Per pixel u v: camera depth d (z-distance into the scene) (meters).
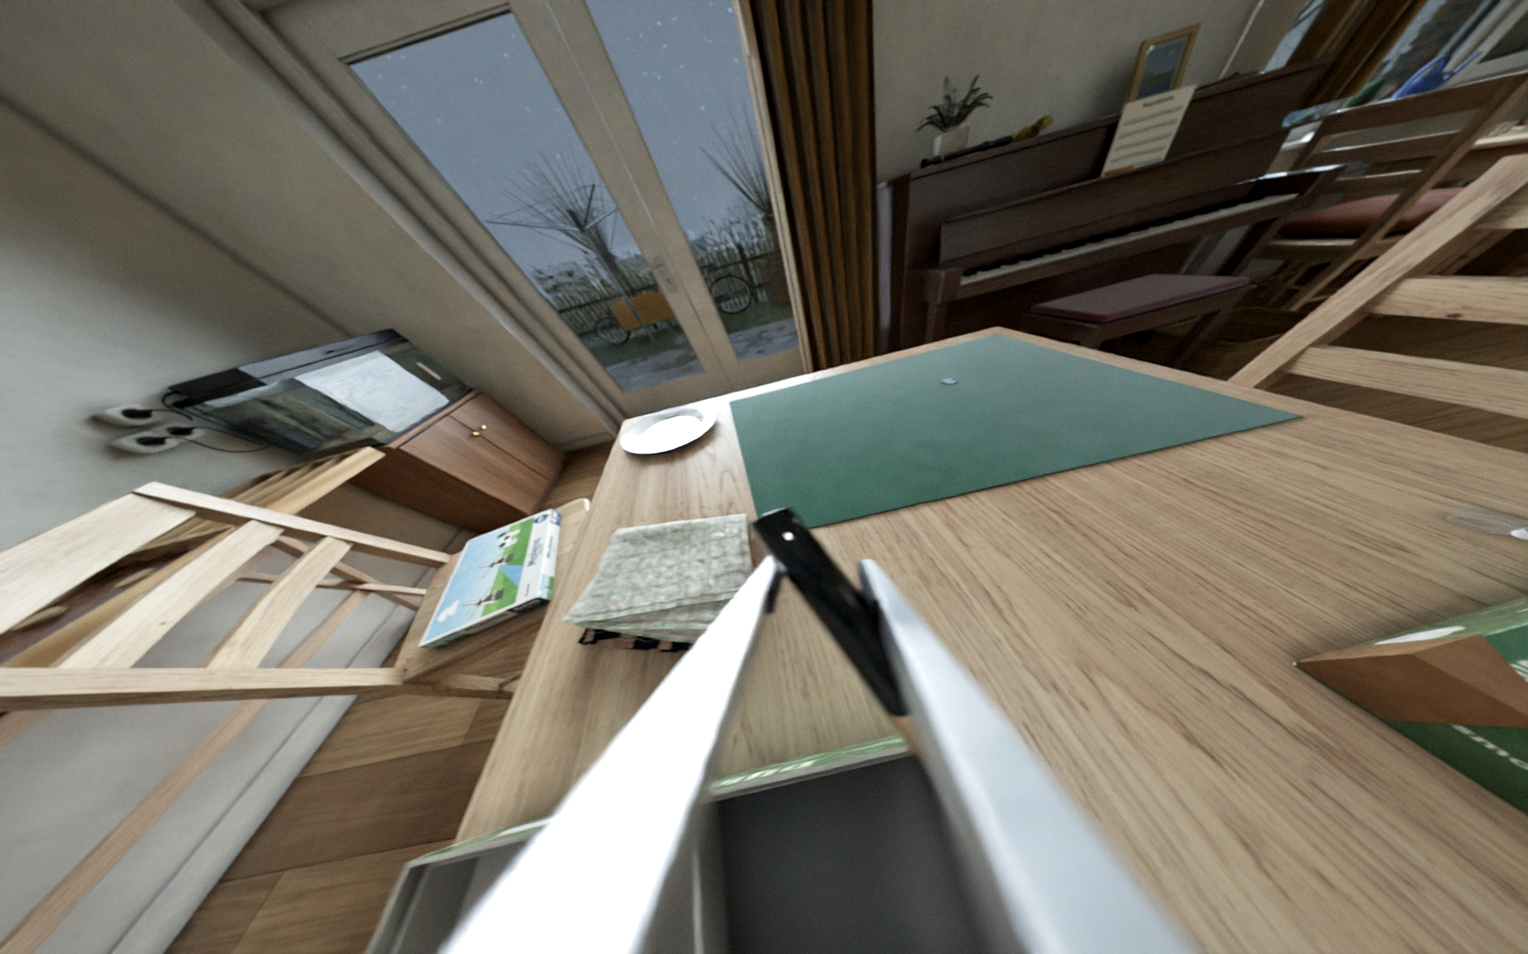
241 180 1.032
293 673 0.496
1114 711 0.188
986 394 0.480
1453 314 0.369
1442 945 0.120
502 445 1.551
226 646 0.469
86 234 0.897
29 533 0.685
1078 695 0.197
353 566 1.136
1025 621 0.234
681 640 0.264
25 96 0.862
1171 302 1.064
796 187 1.106
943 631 0.241
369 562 1.180
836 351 1.648
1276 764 0.160
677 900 0.155
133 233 0.974
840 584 0.086
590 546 0.408
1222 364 1.273
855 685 0.226
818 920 0.142
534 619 0.639
